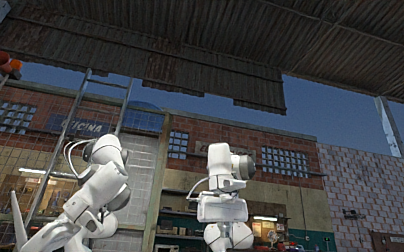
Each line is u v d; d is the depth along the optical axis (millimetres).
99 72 6226
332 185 6229
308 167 6377
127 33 7131
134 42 7012
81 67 6149
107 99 5596
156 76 6700
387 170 7012
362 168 6783
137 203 1641
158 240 4544
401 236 6000
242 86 7431
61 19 6721
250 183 5617
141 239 1548
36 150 4688
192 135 5801
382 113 8399
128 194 723
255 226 5154
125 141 1820
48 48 6142
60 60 5986
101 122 5315
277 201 5593
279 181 5871
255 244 5001
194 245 4674
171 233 4354
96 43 6668
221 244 1041
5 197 4187
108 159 858
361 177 6620
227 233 669
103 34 6838
